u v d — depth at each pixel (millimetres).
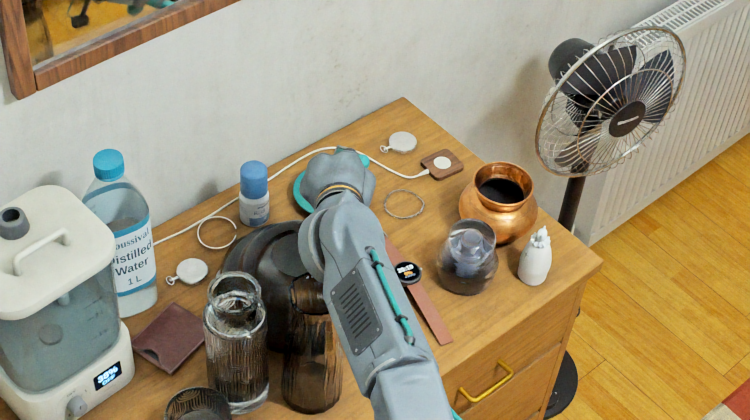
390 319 1146
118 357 1423
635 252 2859
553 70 1987
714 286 2793
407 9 1811
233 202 1720
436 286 1628
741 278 2816
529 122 2321
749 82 2794
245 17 1570
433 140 1840
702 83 2576
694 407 2533
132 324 1549
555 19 2143
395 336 1130
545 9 2096
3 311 1226
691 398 2550
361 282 1193
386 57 1851
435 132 1853
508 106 2222
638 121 1932
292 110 1769
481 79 2092
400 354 1115
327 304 1220
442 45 1939
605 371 2595
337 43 1743
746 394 2557
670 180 2799
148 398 1466
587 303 2735
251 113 1706
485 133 2224
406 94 1956
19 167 1447
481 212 1642
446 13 1890
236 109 1677
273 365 1516
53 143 1464
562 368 2566
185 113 1606
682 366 2614
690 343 2663
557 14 2137
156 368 1500
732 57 2605
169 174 1662
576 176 2009
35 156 1455
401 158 1807
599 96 1930
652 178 2711
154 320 1547
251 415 1459
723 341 2671
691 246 2884
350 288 1201
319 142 1822
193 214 1698
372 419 1465
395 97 1939
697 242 2895
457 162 1795
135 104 1526
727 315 2729
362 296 1184
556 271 1660
